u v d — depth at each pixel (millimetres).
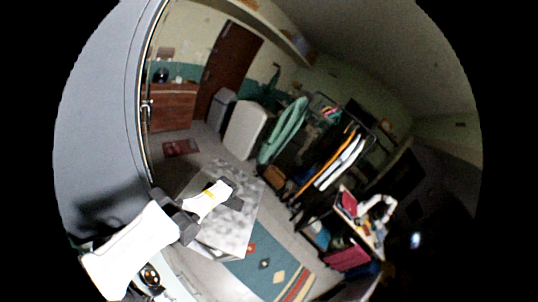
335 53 2130
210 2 563
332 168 1129
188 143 1734
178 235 143
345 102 2574
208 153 1822
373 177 2257
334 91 2665
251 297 654
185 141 1728
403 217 1848
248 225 489
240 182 651
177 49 1001
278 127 1413
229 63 1821
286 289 817
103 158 92
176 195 1104
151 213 114
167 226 118
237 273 819
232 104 2137
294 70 3100
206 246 770
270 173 1756
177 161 1411
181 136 1760
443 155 769
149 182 245
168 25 583
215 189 351
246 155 1992
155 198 133
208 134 2155
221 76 1940
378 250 801
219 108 2034
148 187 243
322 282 967
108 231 122
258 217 1444
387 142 2100
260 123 1624
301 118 1547
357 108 4181
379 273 563
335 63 2384
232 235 422
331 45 1857
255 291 720
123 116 105
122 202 173
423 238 1103
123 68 57
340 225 1977
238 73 2133
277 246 1231
